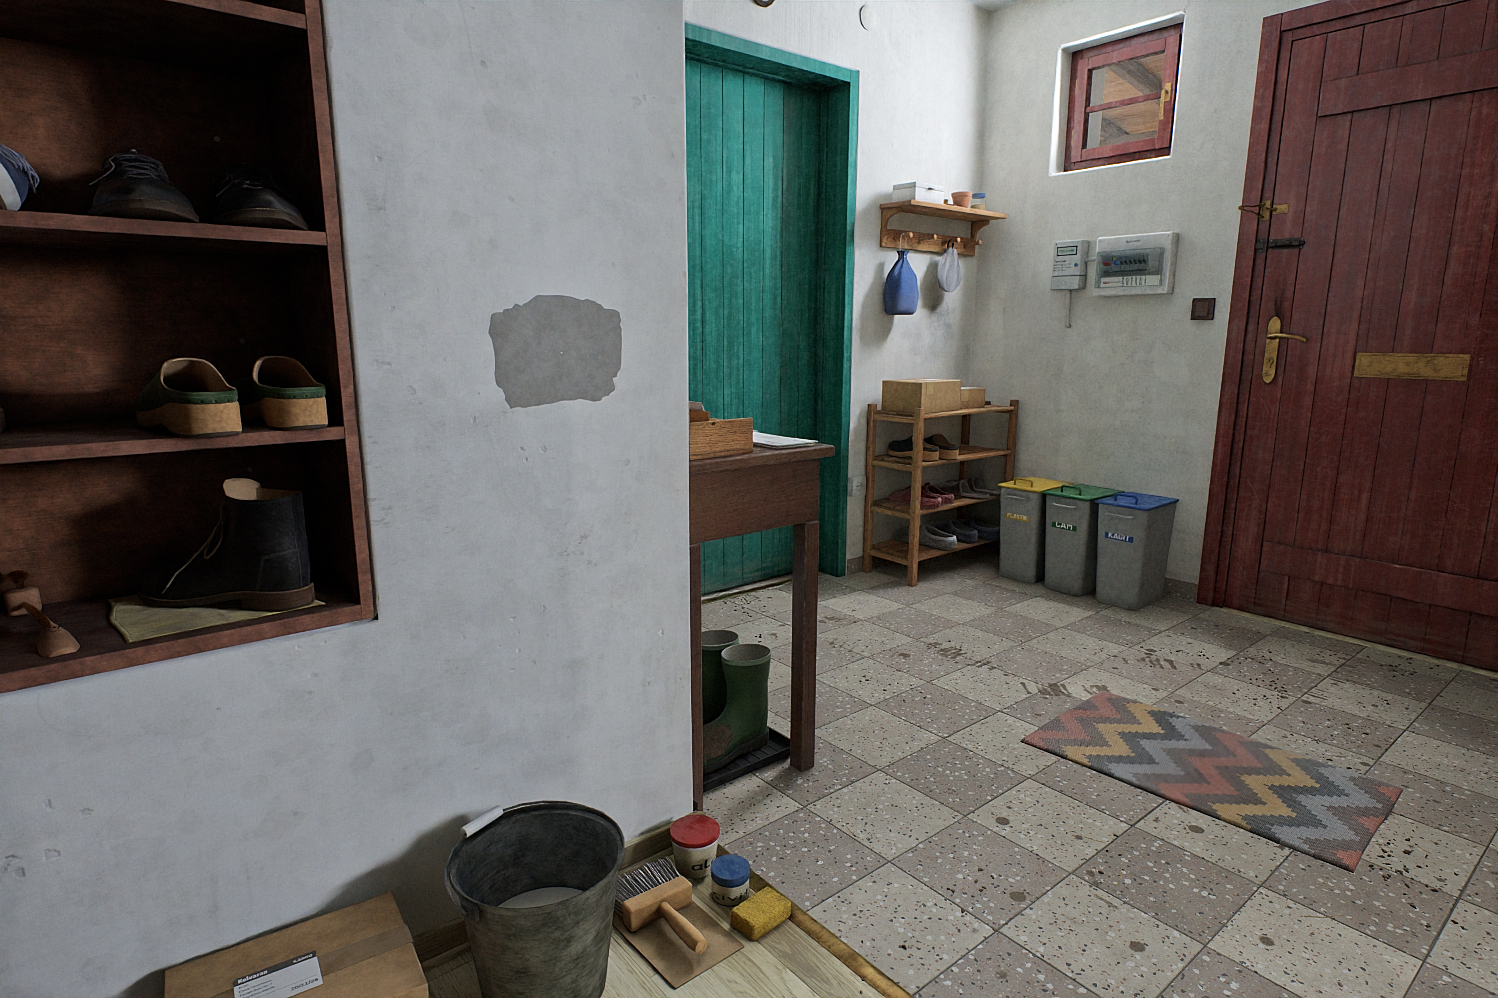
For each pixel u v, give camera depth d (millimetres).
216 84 1281
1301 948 1444
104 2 1003
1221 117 3008
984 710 2345
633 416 1505
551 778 1513
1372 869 1655
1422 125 2576
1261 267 2966
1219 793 1917
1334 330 2819
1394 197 2651
